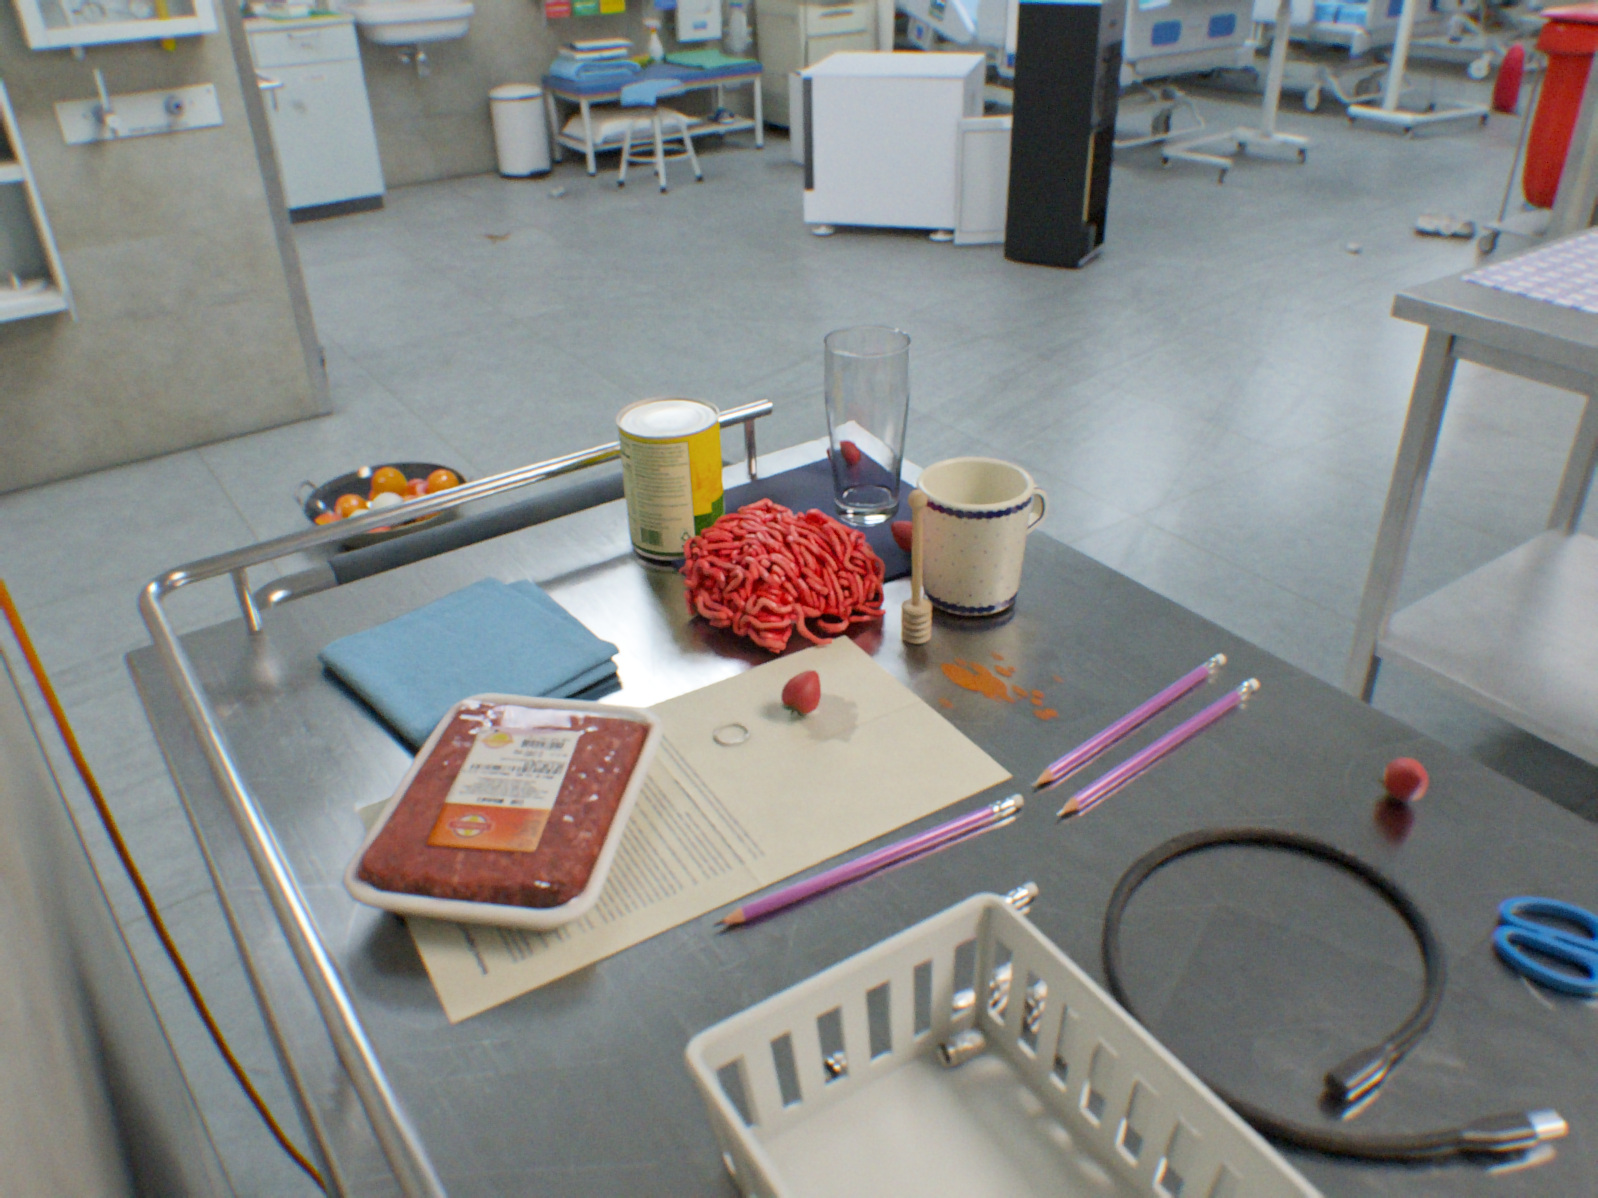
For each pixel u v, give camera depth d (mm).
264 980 602
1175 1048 556
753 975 598
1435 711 2363
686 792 715
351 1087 548
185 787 730
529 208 5923
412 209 5969
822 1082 522
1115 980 582
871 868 656
